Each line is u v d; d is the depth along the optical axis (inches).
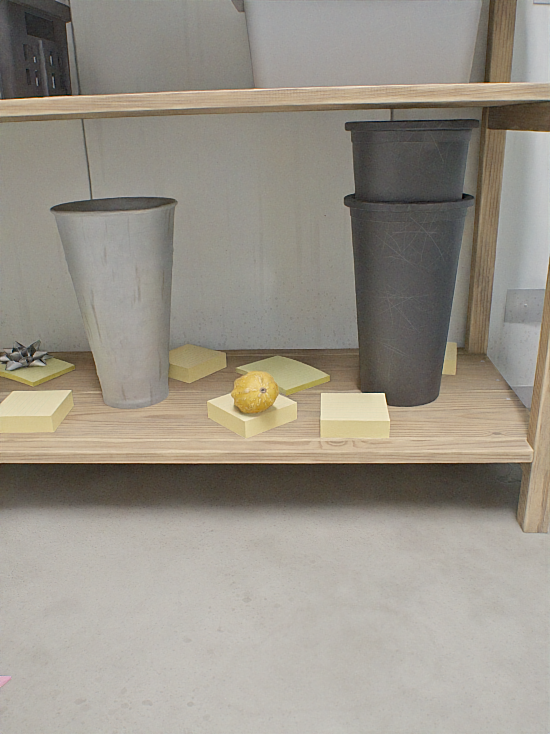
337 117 46.59
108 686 28.09
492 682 27.70
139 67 45.97
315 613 32.06
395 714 26.36
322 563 35.72
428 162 35.36
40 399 41.51
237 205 49.22
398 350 39.94
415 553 36.29
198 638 30.68
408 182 35.86
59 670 28.98
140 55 45.67
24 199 49.78
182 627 31.39
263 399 37.15
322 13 32.71
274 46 33.50
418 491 42.34
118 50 45.61
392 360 40.34
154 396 42.93
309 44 33.38
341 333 52.55
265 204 49.09
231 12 44.40
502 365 52.89
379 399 40.05
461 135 35.57
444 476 44.01
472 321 49.80
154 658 29.56
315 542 37.53
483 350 50.61
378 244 37.81
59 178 49.08
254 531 38.72
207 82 46.13
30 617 32.24
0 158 48.73
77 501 42.32
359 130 35.95
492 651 29.34
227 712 26.69
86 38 45.41
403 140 34.92
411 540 37.43
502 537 37.39
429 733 25.45
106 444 37.85
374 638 30.37
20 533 39.07
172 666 29.10
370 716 26.31
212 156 47.99
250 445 37.26
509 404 41.51
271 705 26.97
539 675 27.94
